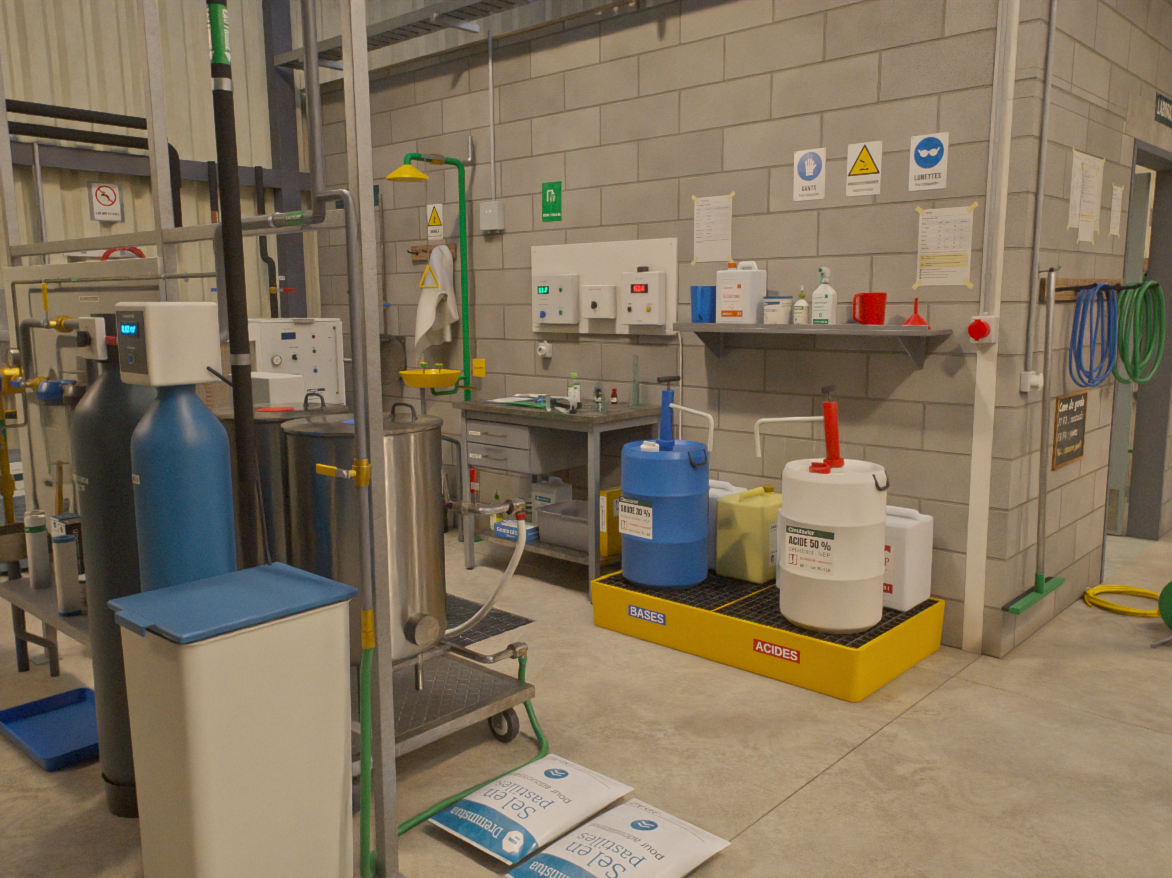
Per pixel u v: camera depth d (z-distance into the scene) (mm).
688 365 4690
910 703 3416
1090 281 4165
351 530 2639
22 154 5358
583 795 2649
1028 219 3593
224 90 1935
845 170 4031
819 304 4015
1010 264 3632
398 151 6015
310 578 2328
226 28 1927
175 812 2087
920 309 3882
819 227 4139
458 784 2869
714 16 4374
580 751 3068
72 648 4035
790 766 2964
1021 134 3557
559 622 4284
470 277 5695
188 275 2593
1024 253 3598
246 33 6390
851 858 2484
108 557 2590
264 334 5705
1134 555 5334
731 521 4204
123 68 5847
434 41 7461
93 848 2568
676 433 4787
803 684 3542
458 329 5823
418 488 2712
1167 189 5418
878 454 4074
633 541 4078
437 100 5713
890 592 3793
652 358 4836
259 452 2943
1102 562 4799
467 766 2978
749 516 4138
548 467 4827
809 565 3513
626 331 4911
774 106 4220
